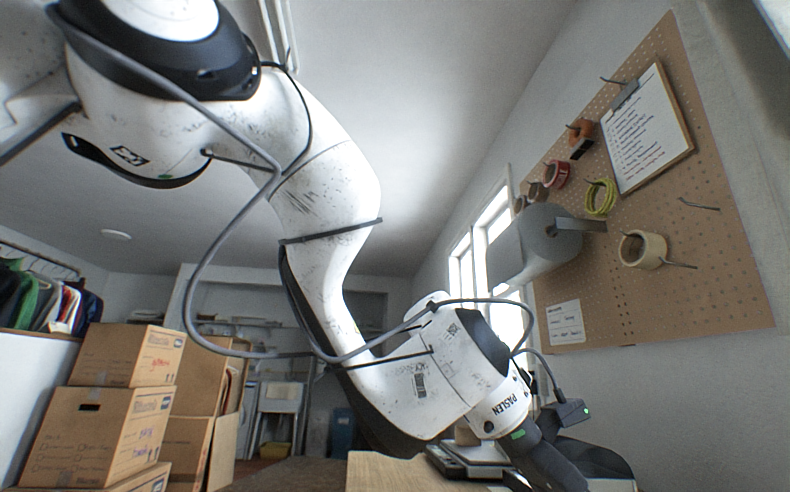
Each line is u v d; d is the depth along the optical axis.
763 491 0.606
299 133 0.303
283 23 1.380
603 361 1.021
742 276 0.641
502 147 1.939
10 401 1.484
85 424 1.587
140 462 1.763
